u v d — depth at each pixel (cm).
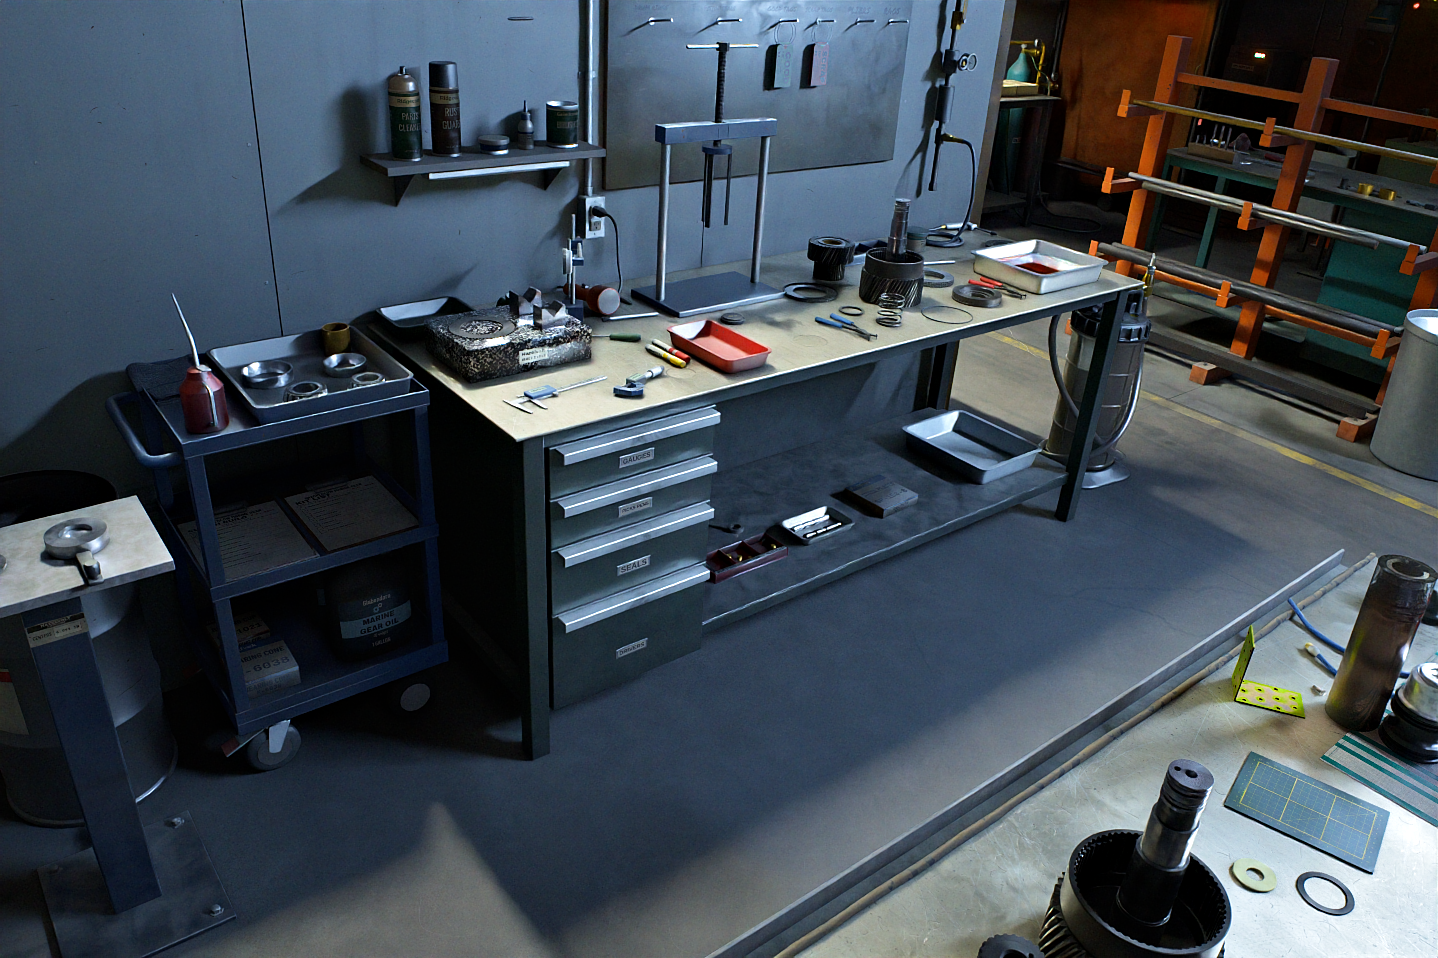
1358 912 120.3
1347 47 872.7
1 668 202.5
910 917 116.8
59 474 221.4
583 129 272.6
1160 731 147.2
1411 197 475.0
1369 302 479.4
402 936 205.1
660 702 272.2
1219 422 457.4
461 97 249.0
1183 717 150.2
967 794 136.0
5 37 189.5
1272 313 498.5
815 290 301.6
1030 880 122.4
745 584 290.2
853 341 266.6
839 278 311.1
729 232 316.8
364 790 238.4
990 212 779.4
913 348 278.7
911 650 298.5
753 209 319.0
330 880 215.6
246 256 233.0
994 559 344.8
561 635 241.0
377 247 251.1
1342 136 894.1
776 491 338.4
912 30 329.6
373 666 241.5
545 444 216.4
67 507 224.5
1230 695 155.3
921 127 349.6
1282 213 469.3
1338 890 123.1
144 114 209.1
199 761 242.5
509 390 226.8
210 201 223.7
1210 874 108.6
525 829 231.6
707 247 313.9
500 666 253.3
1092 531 365.2
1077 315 380.9
